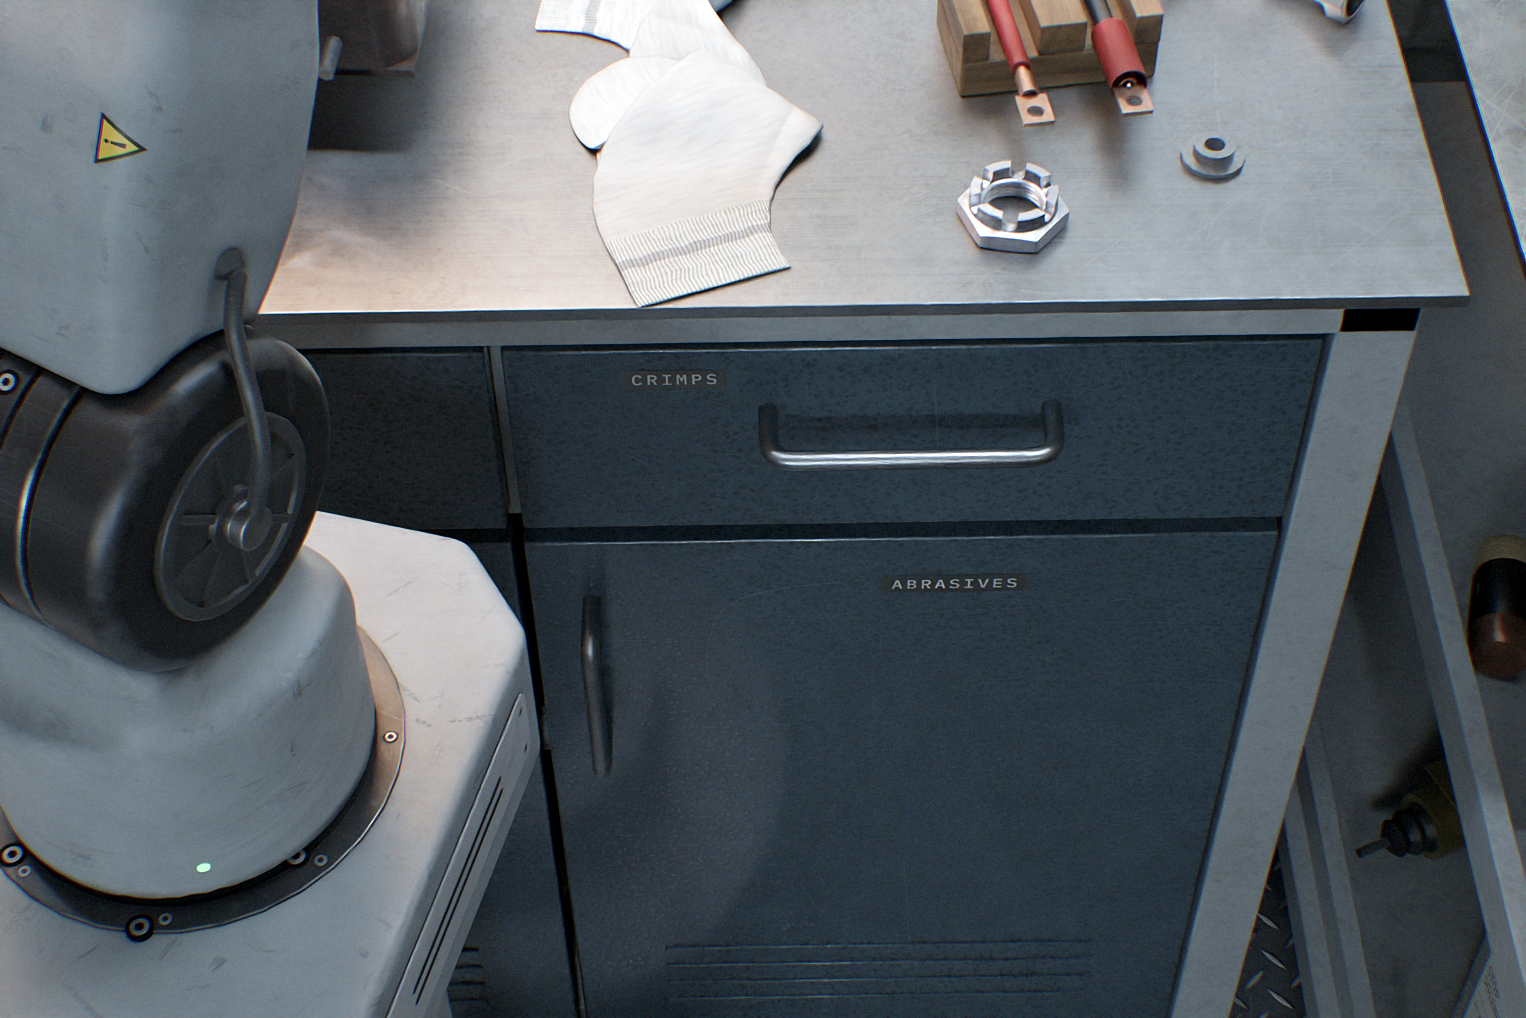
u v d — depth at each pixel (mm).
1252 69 1225
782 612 1333
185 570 767
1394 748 1864
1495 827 1363
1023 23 1216
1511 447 1594
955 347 1178
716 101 1183
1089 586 1318
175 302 735
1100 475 1250
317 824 891
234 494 774
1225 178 1172
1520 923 1322
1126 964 1624
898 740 1426
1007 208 1160
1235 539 1290
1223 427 1223
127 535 737
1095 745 1432
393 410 1207
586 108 1205
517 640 964
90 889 890
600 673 1315
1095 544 1291
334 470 1240
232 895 886
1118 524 1291
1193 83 1219
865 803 1475
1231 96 1212
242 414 766
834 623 1341
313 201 1169
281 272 1137
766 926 1582
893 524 1292
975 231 1140
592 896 1552
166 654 782
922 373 1191
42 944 876
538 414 1210
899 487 1255
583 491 1255
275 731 840
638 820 1487
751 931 1587
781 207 1162
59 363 739
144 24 690
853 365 1186
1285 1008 1866
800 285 1128
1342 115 1202
